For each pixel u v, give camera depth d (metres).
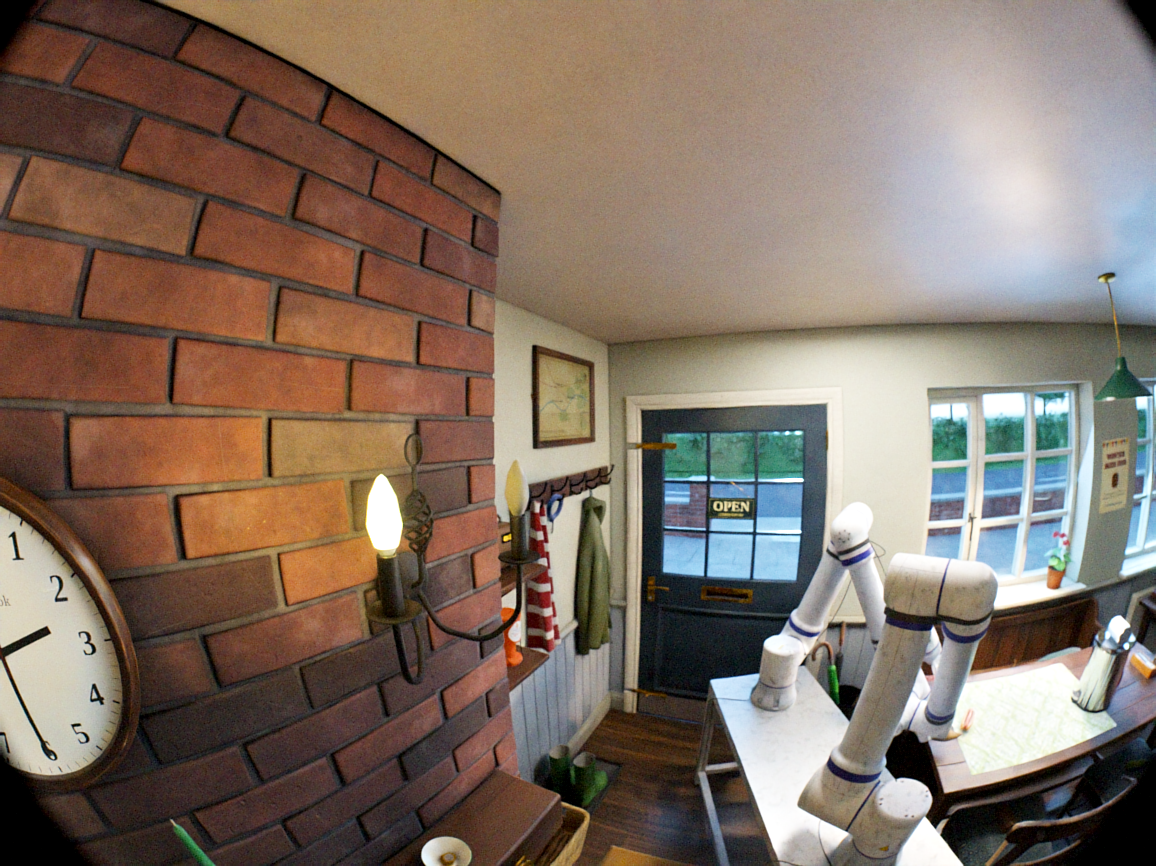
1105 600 0.760
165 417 0.247
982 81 0.250
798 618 1.374
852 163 0.552
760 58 0.366
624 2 0.304
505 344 1.486
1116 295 0.611
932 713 0.609
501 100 0.474
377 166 0.474
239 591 0.295
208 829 0.134
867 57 0.309
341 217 0.429
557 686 1.687
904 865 0.307
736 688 1.404
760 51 0.354
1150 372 0.688
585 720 1.935
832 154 0.541
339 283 0.437
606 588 1.908
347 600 0.419
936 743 0.698
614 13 0.322
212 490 0.291
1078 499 1.074
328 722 0.345
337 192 0.418
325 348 0.422
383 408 0.499
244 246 0.316
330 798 0.301
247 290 0.325
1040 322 1.199
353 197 0.441
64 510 0.138
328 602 0.395
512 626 1.202
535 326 1.675
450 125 0.517
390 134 0.483
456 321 0.632
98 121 0.123
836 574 1.279
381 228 0.490
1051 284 0.773
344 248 0.440
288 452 0.372
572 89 0.459
